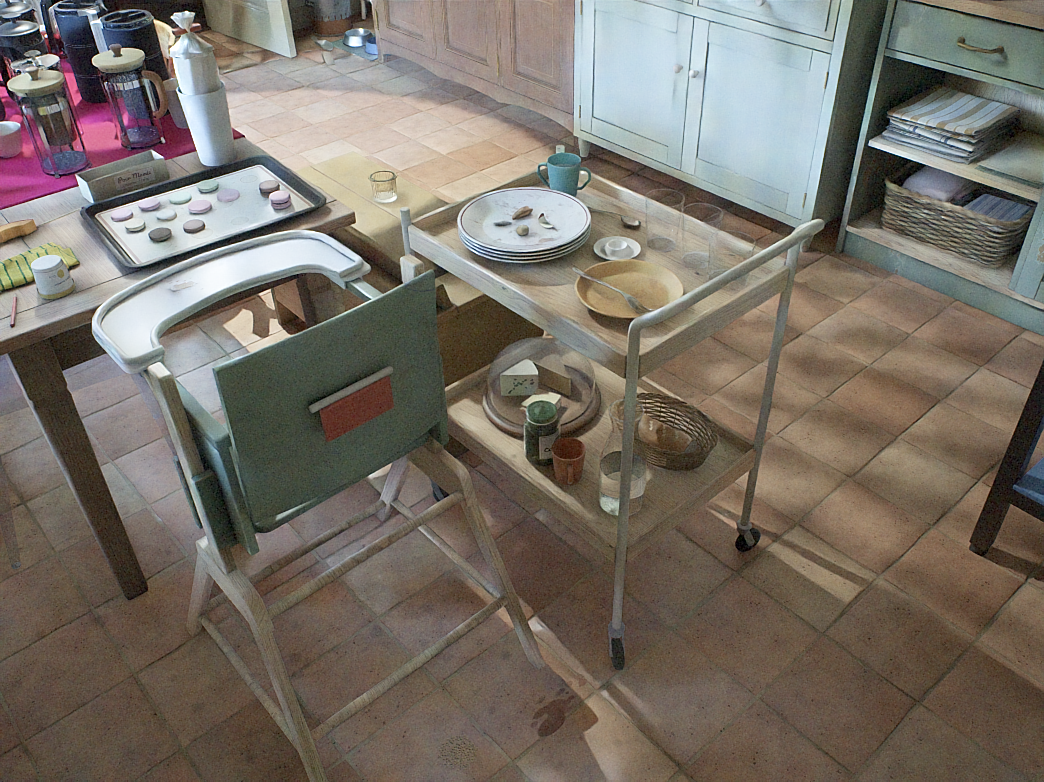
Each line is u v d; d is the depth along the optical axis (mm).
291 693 1540
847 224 3082
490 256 1682
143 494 2301
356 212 2474
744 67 2998
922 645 1906
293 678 1874
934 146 2800
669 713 1796
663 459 1916
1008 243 2778
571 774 1702
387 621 1980
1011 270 2835
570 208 1791
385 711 1811
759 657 1891
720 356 2704
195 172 2017
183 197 1888
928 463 2330
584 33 3461
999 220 2736
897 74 2839
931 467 2319
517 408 2036
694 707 1805
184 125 2197
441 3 4155
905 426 2442
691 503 1800
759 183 3147
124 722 1803
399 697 1835
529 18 3765
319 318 1995
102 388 2643
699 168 3321
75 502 2284
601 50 3444
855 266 3088
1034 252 2638
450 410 2063
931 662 1874
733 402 2537
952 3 2490
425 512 1666
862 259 3108
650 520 1788
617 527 1664
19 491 2323
